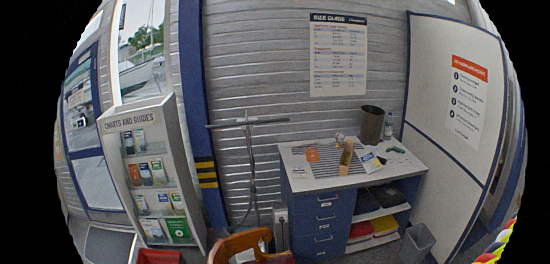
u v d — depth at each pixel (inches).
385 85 82.39
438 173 69.35
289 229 79.13
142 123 57.02
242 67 71.58
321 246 73.36
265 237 59.12
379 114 81.05
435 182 71.09
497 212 60.83
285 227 68.98
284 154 77.44
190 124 69.84
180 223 76.15
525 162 46.72
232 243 54.80
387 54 77.24
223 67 70.41
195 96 66.53
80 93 59.32
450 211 62.13
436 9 70.33
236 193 90.84
